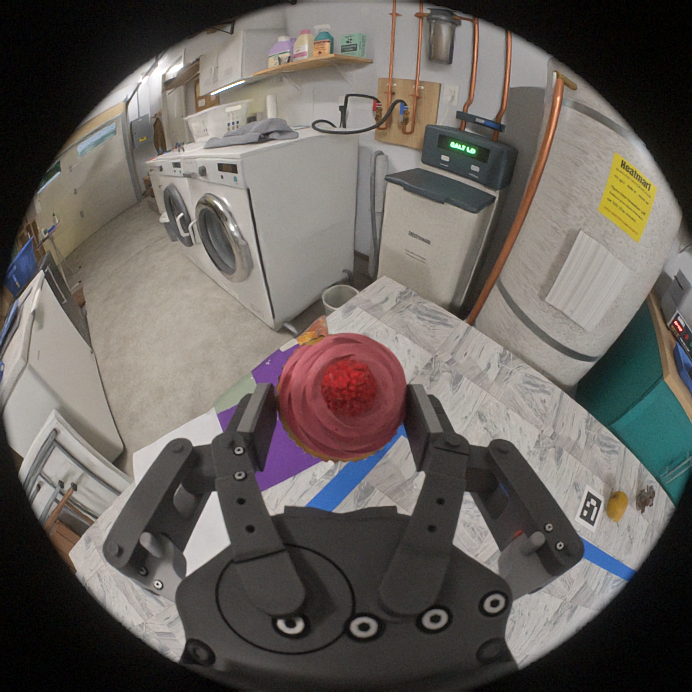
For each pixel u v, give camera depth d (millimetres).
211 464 81
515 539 58
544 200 489
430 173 842
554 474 405
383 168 1166
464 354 575
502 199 857
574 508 352
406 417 128
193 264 1934
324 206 1213
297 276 1370
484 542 343
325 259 1467
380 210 1369
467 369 552
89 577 174
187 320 1558
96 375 1159
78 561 186
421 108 833
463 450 86
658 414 380
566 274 491
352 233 1512
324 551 54
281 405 126
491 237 1029
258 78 1003
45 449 439
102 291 1794
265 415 111
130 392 1222
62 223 2079
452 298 989
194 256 1775
